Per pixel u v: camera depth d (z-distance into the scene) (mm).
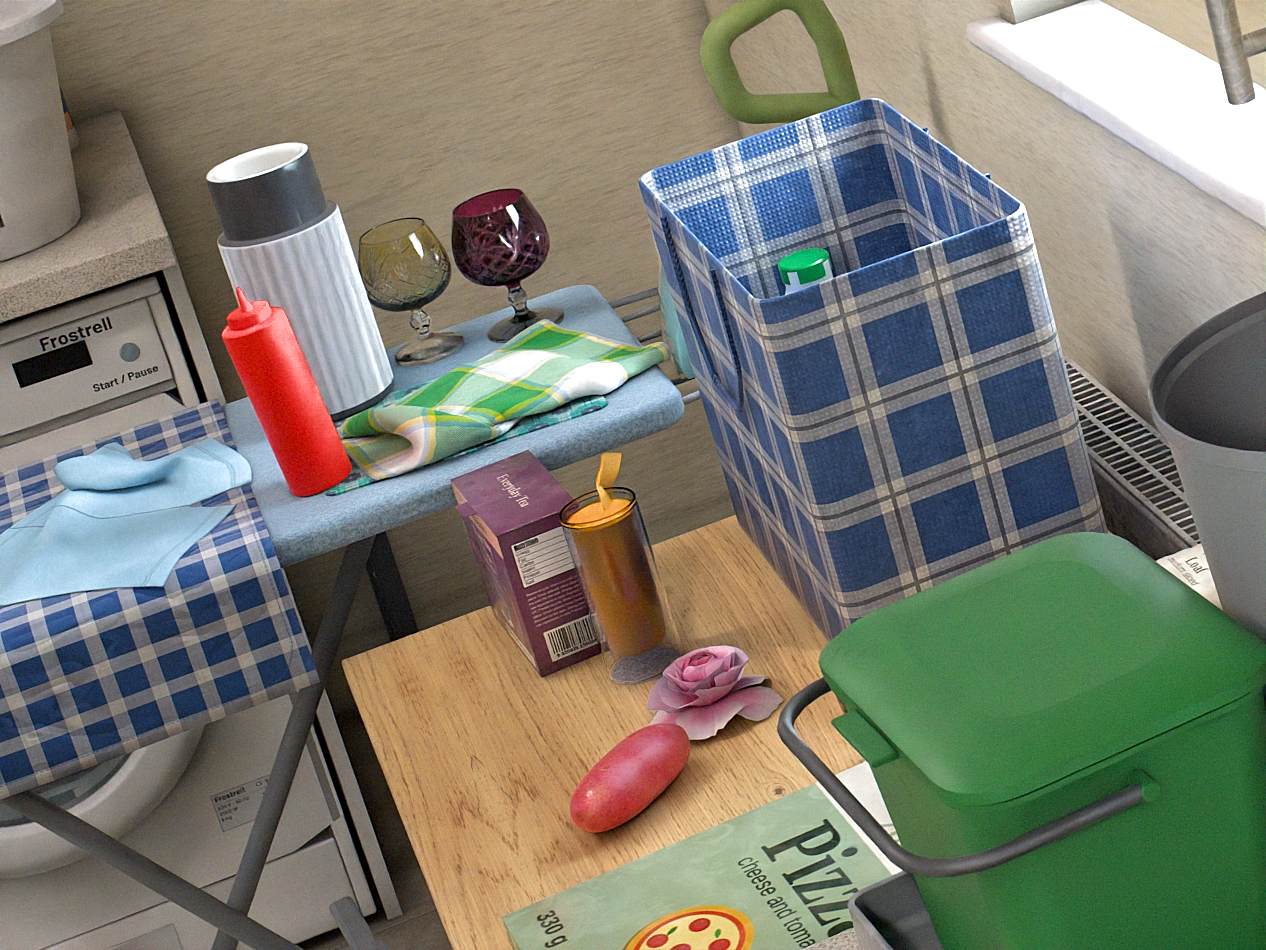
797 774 2416
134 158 3896
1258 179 2450
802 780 2406
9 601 2734
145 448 3011
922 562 2497
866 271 2427
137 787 3702
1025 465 2510
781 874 2216
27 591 2745
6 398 3587
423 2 4247
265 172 2904
